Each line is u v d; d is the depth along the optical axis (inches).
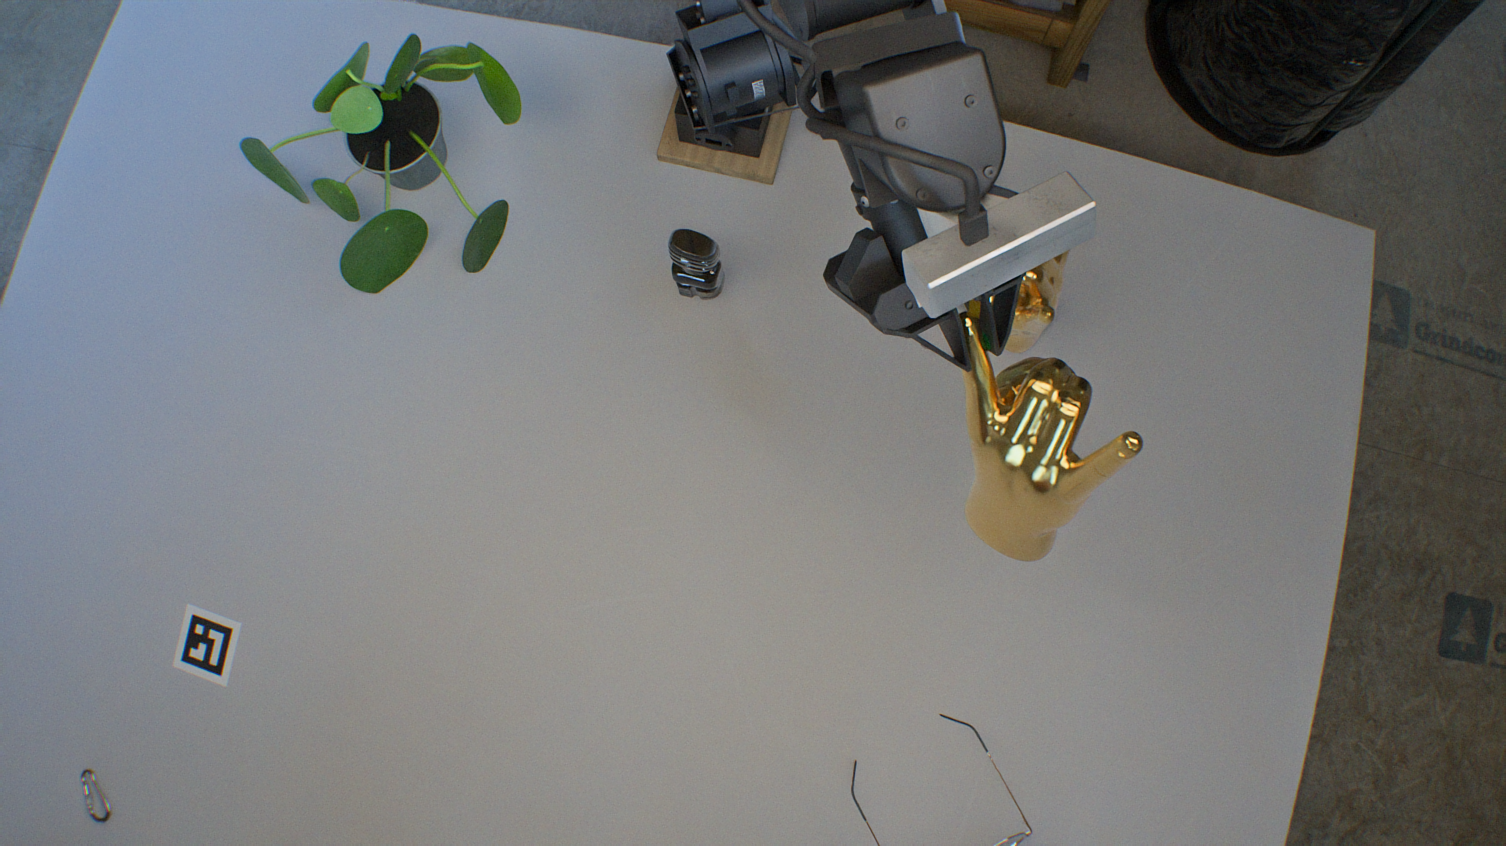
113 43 48.19
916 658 42.95
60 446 44.34
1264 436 44.64
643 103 47.27
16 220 79.80
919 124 20.25
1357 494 75.94
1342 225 46.48
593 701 42.59
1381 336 78.23
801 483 44.23
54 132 81.30
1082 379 26.61
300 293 45.66
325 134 47.06
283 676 42.61
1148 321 45.54
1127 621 43.21
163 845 41.12
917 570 43.60
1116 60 82.26
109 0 83.72
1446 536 75.32
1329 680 73.39
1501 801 71.38
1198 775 42.01
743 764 42.16
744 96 39.92
